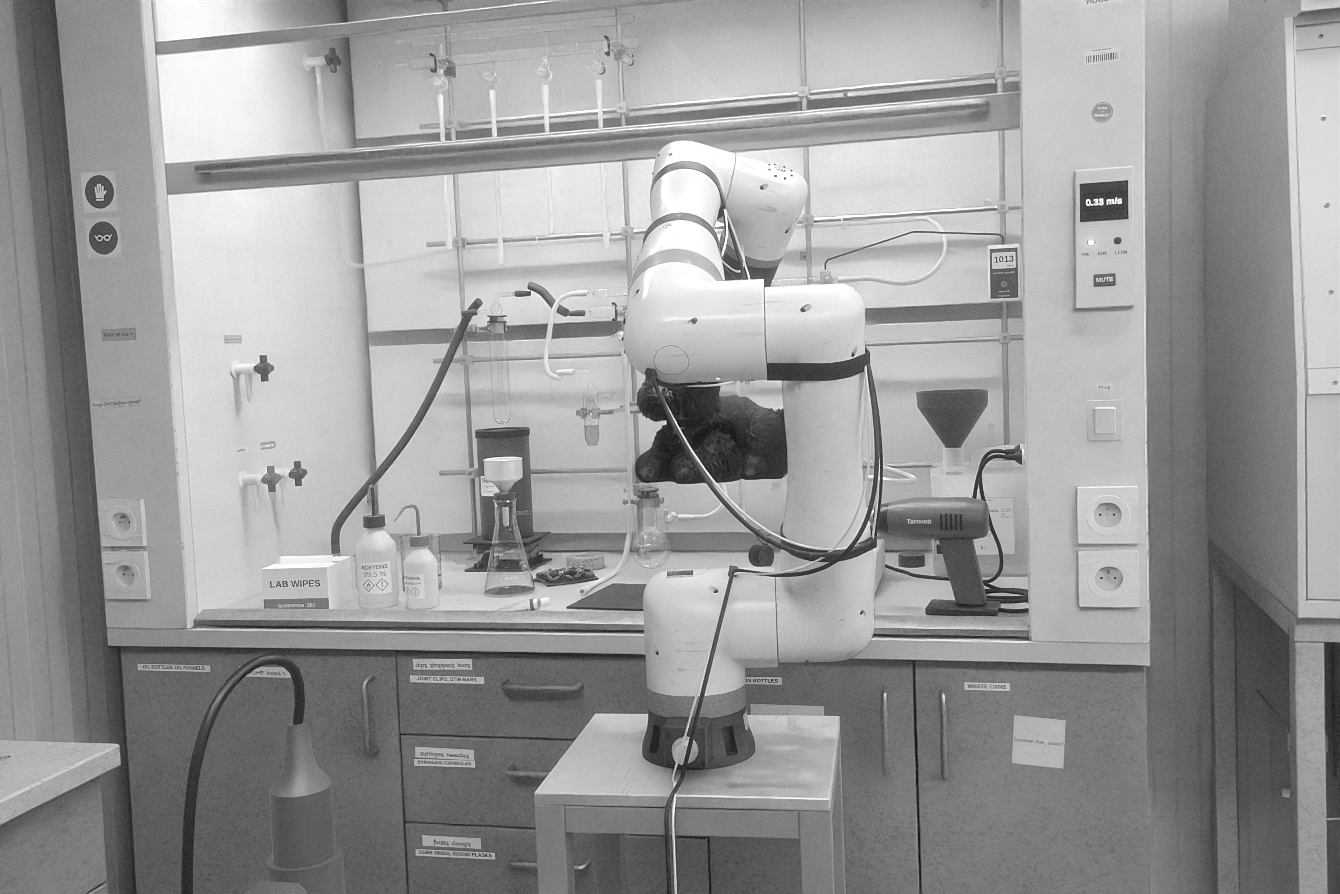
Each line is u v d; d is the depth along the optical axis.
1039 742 1.952
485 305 2.916
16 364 2.243
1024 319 1.877
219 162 2.211
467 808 2.194
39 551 2.286
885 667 1.999
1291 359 1.878
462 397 2.949
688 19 2.748
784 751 1.717
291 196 2.730
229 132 2.513
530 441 2.918
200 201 2.414
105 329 2.249
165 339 2.223
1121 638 1.881
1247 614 2.655
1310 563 1.867
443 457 2.973
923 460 2.708
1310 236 1.865
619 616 2.100
